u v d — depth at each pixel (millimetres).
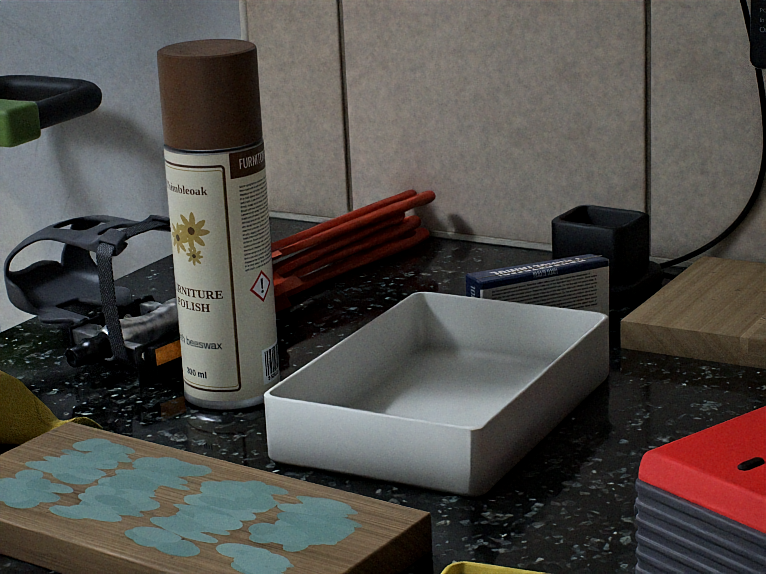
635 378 1063
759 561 728
